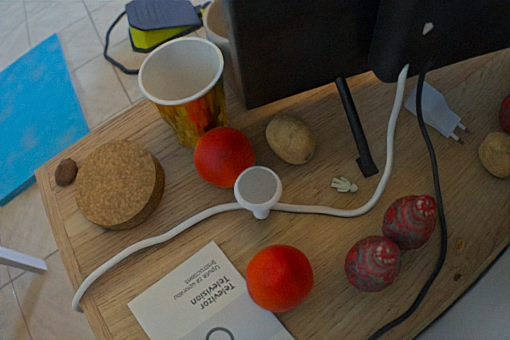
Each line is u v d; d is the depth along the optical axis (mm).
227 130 332
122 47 1325
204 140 330
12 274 949
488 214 323
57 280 939
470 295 281
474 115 376
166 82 354
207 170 326
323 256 323
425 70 300
